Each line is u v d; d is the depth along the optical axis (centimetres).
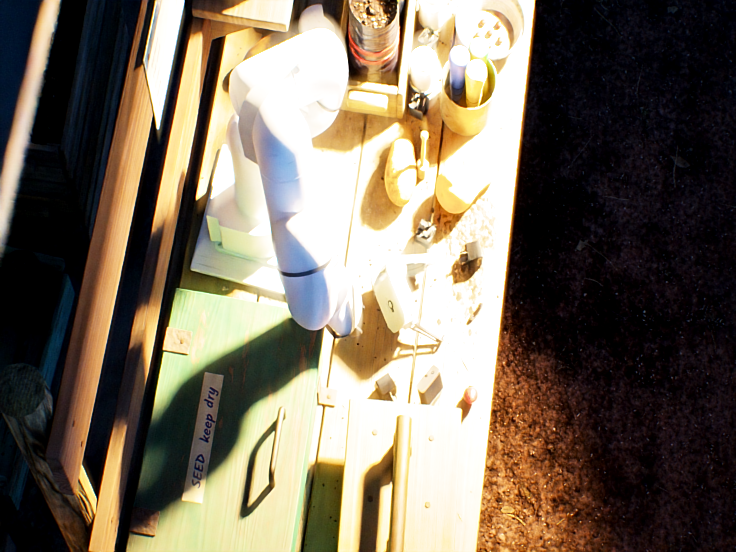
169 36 217.6
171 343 236.0
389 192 258.1
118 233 201.3
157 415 232.1
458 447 239.2
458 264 257.8
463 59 256.2
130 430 223.2
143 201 349.4
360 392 249.8
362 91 262.3
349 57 264.8
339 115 267.8
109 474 217.4
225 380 234.1
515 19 272.8
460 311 254.9
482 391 250.0
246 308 238.3
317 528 241.8
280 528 226.0
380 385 247.2
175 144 236.0
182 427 231.4
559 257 345.0
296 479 228.7
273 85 212.0
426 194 262.5
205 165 264.2
